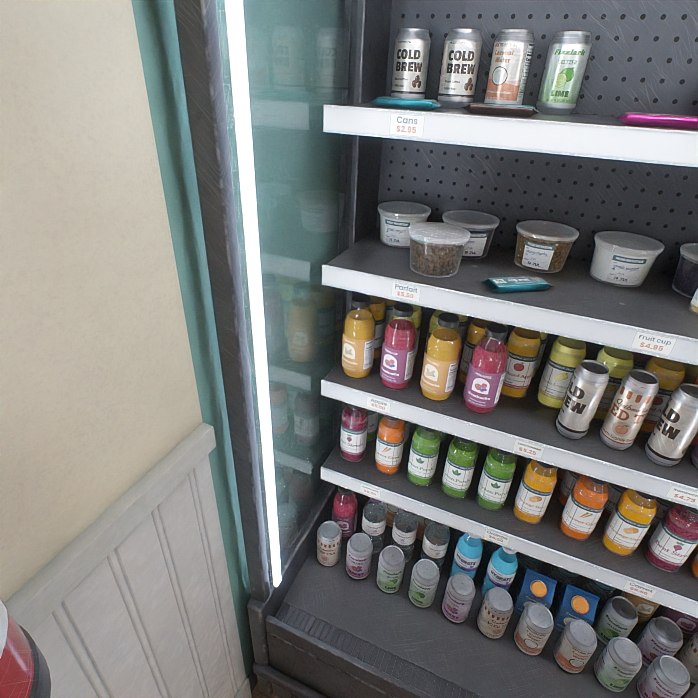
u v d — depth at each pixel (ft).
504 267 2.989
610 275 2.773
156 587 2.420
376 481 3.704
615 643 3.186
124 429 1.932
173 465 2.187
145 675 2.523
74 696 2.040
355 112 2.349
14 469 1.514
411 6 2.872
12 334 1.402
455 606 3.504
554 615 3.638
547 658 3.443
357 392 3.243
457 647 3.483
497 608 3.364
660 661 3.099
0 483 1.481
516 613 3.723
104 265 1.647
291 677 3.726
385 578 3.701
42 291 1.457
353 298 3.129
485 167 3.136
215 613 3.135
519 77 2.546
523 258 2.951
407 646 3.475
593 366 2.711
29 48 1.258
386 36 2.952
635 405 2.637
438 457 3.965
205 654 3.143
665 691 3.033
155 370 2.020
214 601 3.098
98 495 1.885
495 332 2.798
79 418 1.706
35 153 1.338
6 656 1.029
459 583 3.517
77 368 1.646
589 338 2.411
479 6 2.736
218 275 2.043
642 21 2.483
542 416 3.093
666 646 3.222
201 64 1.609
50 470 1.643
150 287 1.876
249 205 1.950
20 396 1.473
